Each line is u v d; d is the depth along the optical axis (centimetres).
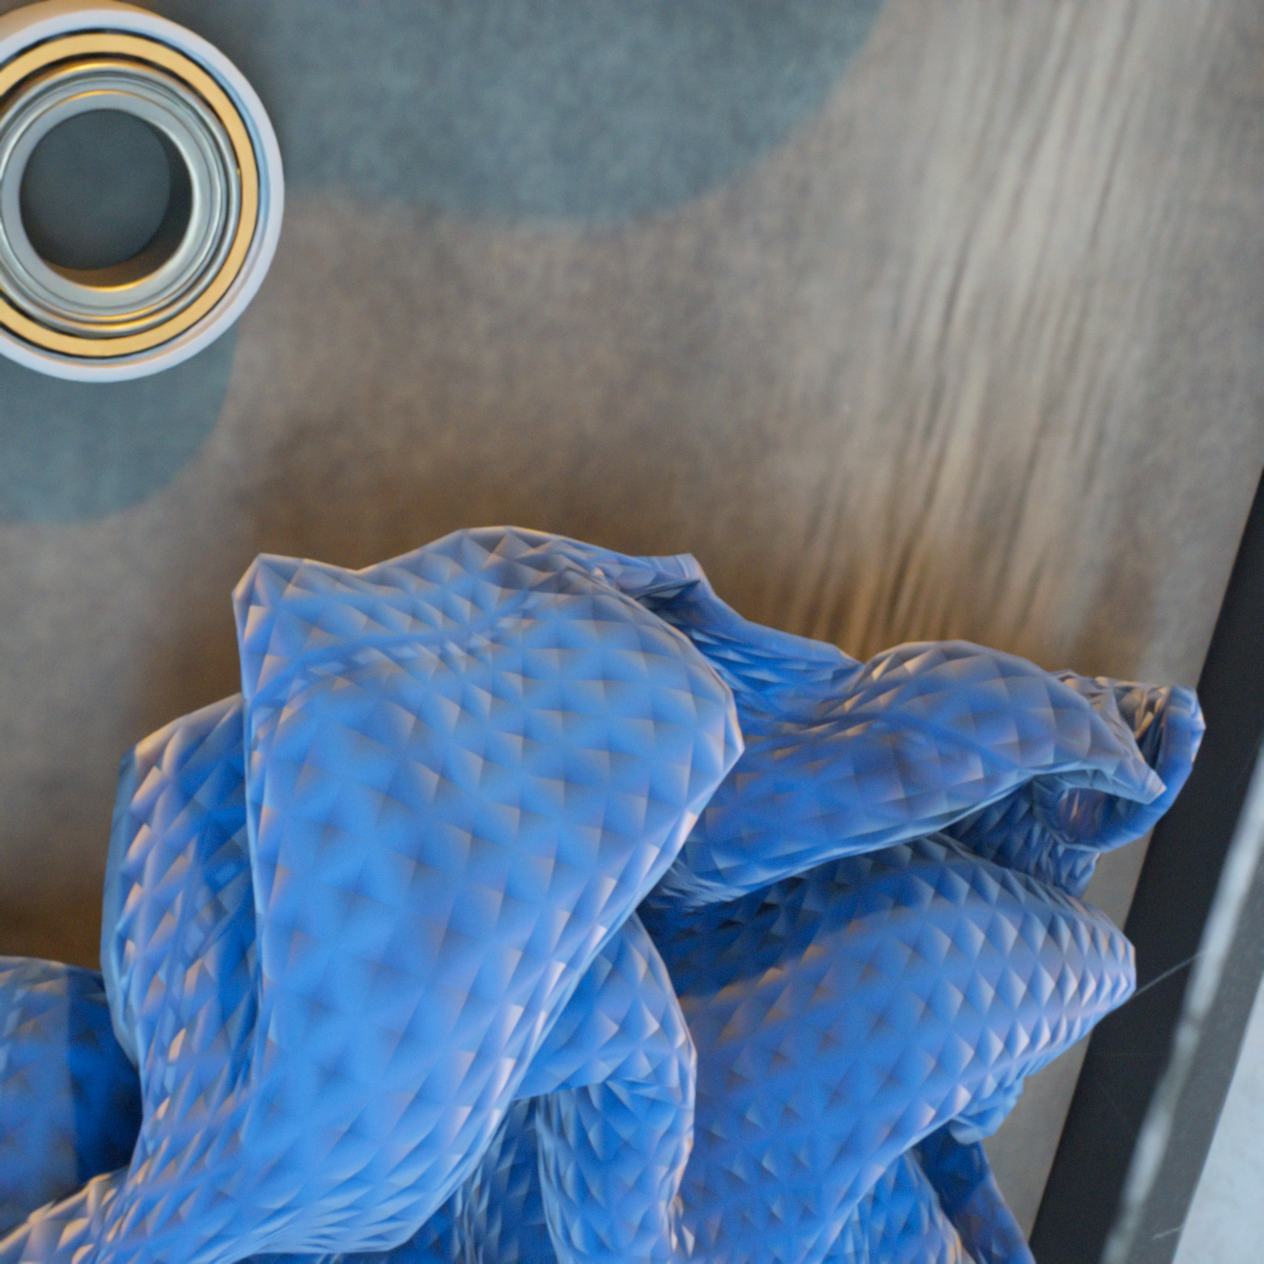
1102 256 24.7
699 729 18.0
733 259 22.4
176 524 20.5
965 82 22.9
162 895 17.6
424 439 21.4
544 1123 21.7
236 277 19.4
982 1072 21.6
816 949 21.7
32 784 20.8
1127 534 26.4
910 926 21.6
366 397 21.0
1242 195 25.3
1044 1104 29.5
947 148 23.1
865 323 23.4
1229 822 27.7
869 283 23.3
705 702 18.3
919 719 20.5
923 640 25.5
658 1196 20.8
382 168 20.2
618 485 22.7
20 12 18.0
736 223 22.2
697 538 23.4
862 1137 21.0
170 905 17.5
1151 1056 28.7
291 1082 15.8
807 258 22.8
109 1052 19.1
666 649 18.5
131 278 18.9
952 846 22.8
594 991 19.1
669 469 22.9
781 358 23.1
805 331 23.1
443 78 20.2
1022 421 25.0
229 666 21.3
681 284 22.2
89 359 19.0
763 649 20.6
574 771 17.2
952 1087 21.3
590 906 17.0
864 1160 21.1
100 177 19.0
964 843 25.5
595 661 18.0
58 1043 18.9
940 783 20.5
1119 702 25.5
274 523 21.0
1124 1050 29.2
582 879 16.8
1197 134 24.7
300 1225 17.2
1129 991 24.9
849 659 21.2
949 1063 21.2
